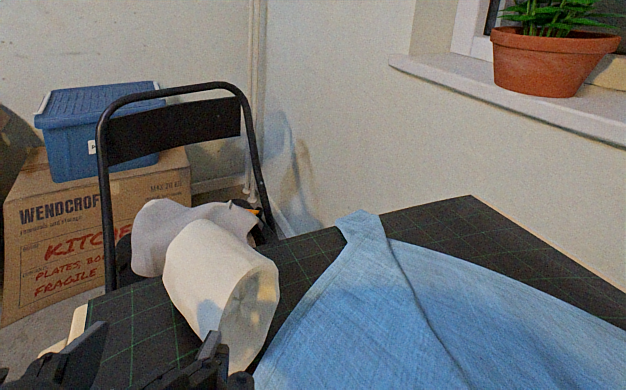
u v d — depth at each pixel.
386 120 0.907
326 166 1.183
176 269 0.367
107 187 0.795
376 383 0.348
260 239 0.709
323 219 1.226
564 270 0.493
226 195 1.737
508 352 0.393
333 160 1.142
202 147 1.711
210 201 1.692
